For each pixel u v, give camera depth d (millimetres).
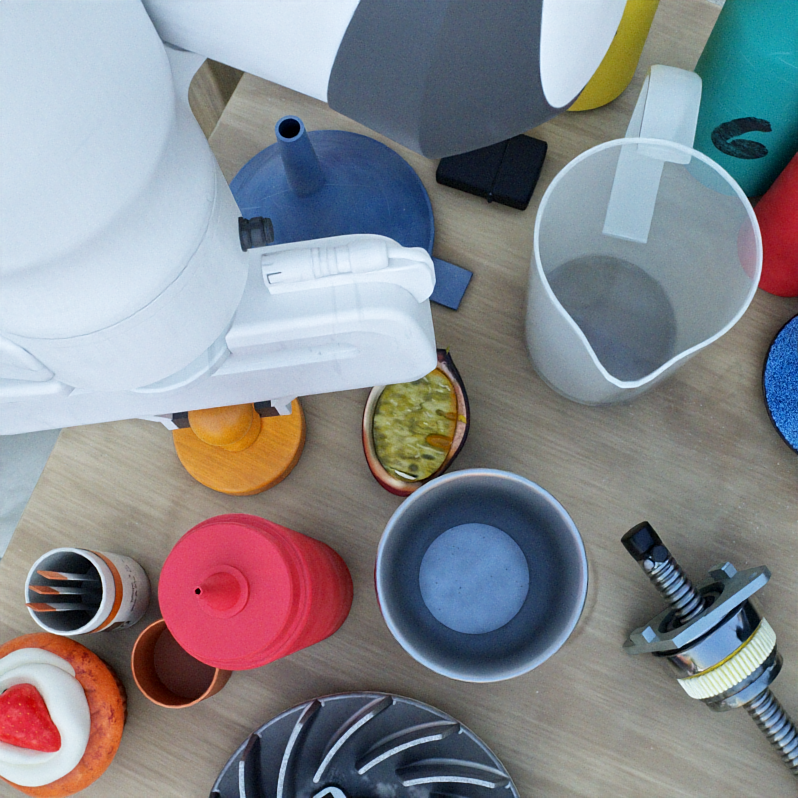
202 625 316
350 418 502
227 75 613
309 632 355
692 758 463
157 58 235
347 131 524
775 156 463
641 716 468
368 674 477
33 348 287
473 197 524
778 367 487
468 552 483
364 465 497
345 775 453
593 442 496
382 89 226
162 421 454
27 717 406
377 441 473
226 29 239
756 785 459
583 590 384
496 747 468
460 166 513
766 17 381
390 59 217
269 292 357
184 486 498
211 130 684
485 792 444
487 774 434
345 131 524
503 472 394
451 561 483
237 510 495
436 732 429
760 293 508
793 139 445
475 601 478
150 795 468
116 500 498
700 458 492
